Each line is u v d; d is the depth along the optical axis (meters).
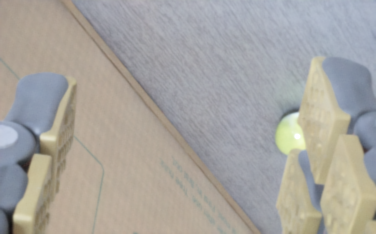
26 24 0.360
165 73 0.438
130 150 0.412
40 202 0.150
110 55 0.424
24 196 0.148
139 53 0.428
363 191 0.140
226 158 0.488
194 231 0.450
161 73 0.438
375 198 0.140
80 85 0.386
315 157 0.172
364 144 0.155
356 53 0.417
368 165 0.147
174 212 0.435
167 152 0.450
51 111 0.171
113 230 0.374
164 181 0.436
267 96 0.446
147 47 0.425
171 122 0.467
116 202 0.384
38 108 0.171
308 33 0.410
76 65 0.389
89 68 0.399
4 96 0.329
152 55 0.429
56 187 0.174
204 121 0.465
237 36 0.415
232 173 0.498
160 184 0.430
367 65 0.423
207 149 0.483
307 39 0.413
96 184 0.373
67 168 0.355
